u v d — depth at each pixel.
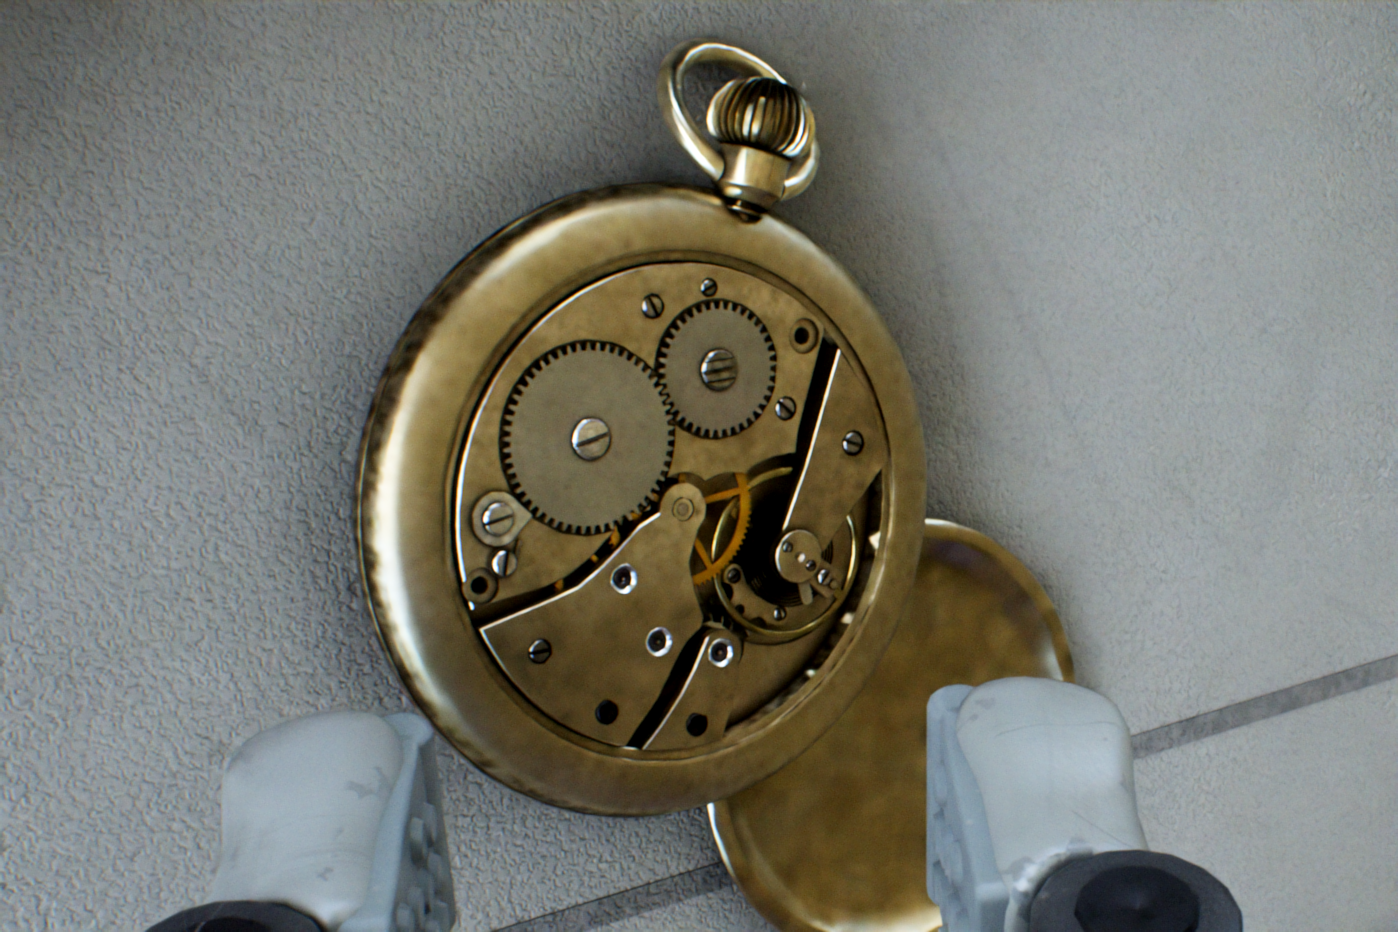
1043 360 0.244
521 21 0.208
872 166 0.230
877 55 0.229
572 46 0.211
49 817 0.195
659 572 0.209
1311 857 0.274
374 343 0.205
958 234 0.236
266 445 0.201
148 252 0.194
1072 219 0.244
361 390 0.205
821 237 0.228
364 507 0.197
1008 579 0.242
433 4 0.204
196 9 0.193
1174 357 0.253
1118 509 0.252
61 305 0.190
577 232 0.202
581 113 0.213
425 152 0.205
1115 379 0.249
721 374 0.209
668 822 0.227
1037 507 0.246
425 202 0.206
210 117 0.195
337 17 0.199
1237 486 0.260
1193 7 0.248
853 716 0.236
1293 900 0.273
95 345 0.192
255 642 0.203
